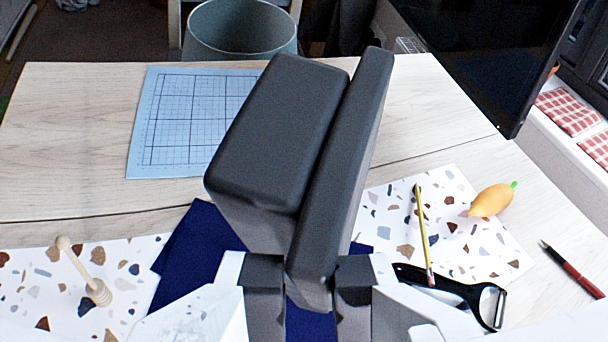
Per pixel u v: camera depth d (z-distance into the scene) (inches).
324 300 3.08
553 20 18.00
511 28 19.85
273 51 27.44
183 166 12.06
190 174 11.99
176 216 10.10
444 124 24.87
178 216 10.16
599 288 17.13
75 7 36.86
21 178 5.67
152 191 10.16
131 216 8.66
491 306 14.06
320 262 2.52
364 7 50.04
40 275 4.08
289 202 2.79
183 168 11.98
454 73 23.09
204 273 8.82
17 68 22.45
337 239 2.77
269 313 1.99
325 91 3.87
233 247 10.56
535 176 23.94
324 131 3.55
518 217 19.96
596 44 37.03
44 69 9.69
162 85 14.72
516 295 15.10
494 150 24.67
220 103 16.37
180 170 11.80
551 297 15.66
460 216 18.19
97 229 7.15
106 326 4.82
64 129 8.78
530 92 18.85
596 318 2.07
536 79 18.62
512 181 22.59
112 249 7.04
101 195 8.26
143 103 13.05
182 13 55.13
